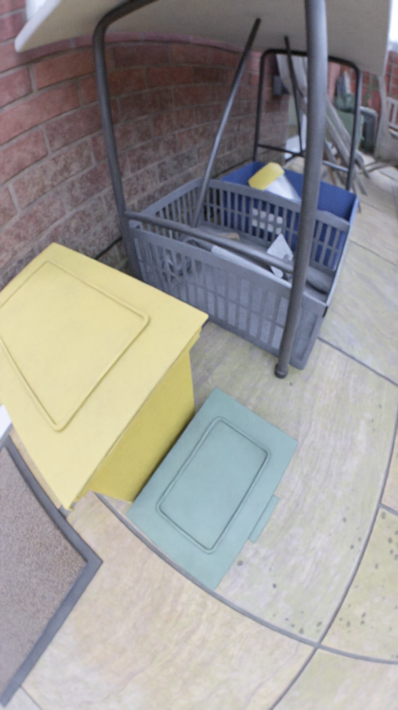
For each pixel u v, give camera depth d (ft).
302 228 1.043
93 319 1.059
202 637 0.973
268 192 2.412
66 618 0.952
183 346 0.960
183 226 1.509
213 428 1.444
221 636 0.974
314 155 0.774
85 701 0.552
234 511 1.188
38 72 0.712
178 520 1.170
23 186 1.153
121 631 0.965
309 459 1.561
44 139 1.100
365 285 2.488
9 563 1.050
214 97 2.226
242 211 2.664
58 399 0.846
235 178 2.912
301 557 1.219
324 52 0.441
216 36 1.390
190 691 0.731
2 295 1.270
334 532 1.275
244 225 2.791
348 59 1.343
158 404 1.094
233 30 1.180
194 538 1.117
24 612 0.860
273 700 0.649
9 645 0.632
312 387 1.852
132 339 0.971
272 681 0.748
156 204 2.274
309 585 1.110
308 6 0.300
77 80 0.999
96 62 0.800
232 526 1.148
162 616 1.049
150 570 1.216
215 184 2.584
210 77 1.971
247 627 1.000
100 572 1.182
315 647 0.861
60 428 0.772
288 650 0.874
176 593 1.139
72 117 1.171
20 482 1.415
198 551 1.082
